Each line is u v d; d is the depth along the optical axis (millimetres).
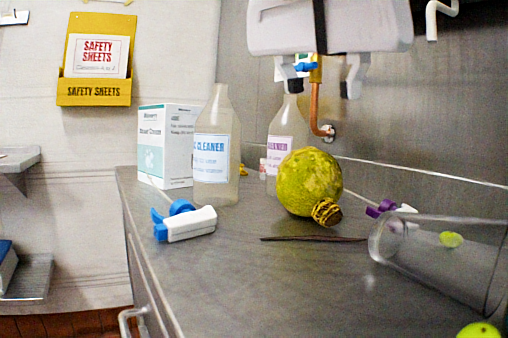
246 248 335
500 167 350
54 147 970
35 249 960
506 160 341
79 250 1078
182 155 629
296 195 419
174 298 218
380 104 557
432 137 460
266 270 282
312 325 194
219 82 1266
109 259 1161
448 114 429
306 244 355
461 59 392
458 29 385
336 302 225
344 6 216
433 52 438
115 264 1179
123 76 1023
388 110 541
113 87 994
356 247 347
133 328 1249
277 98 878
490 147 365
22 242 923
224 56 1216
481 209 362
